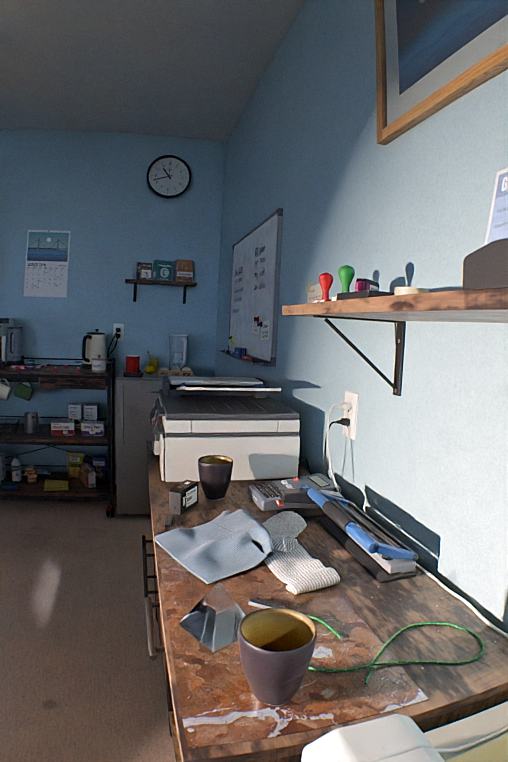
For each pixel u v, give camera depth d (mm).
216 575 731
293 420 1242
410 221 888
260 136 2114
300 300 1525
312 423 1395
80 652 1407
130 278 2982
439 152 782
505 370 637
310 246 1442
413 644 557
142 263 2895
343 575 755
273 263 1794
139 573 2018
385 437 976
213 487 1073
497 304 376
